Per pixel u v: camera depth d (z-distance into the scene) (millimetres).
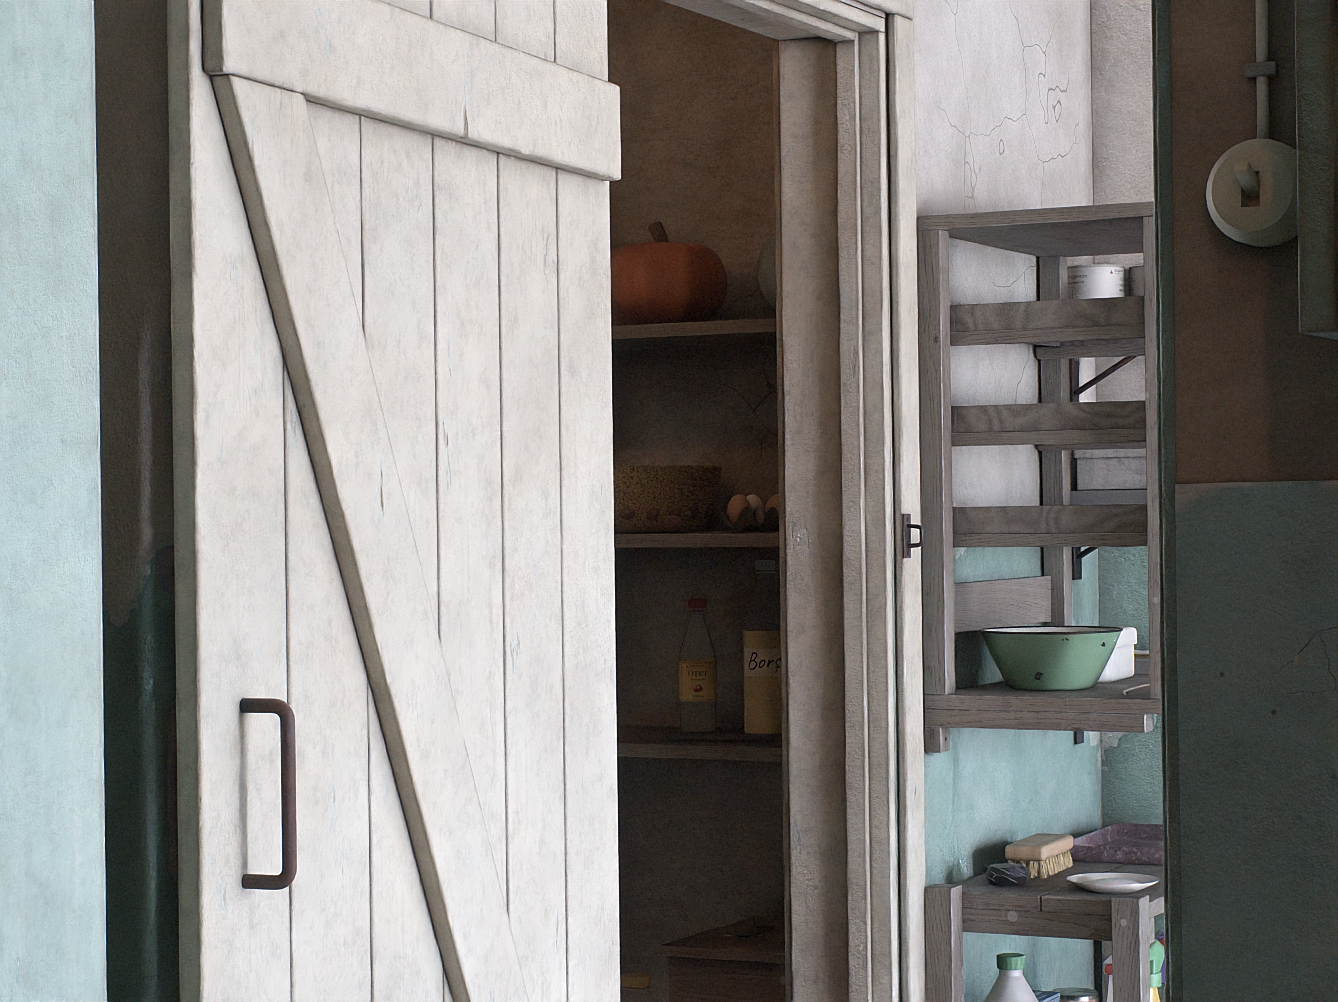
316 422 2306
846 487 3752
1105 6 4515
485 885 2588
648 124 4899
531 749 2735
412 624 2456
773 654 4639
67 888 1992
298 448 2308
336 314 2333
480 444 2636
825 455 3779
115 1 2309
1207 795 1445
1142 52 4487
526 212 2742
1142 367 4488
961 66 4016
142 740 2327
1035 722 3762
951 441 3851
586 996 2854
